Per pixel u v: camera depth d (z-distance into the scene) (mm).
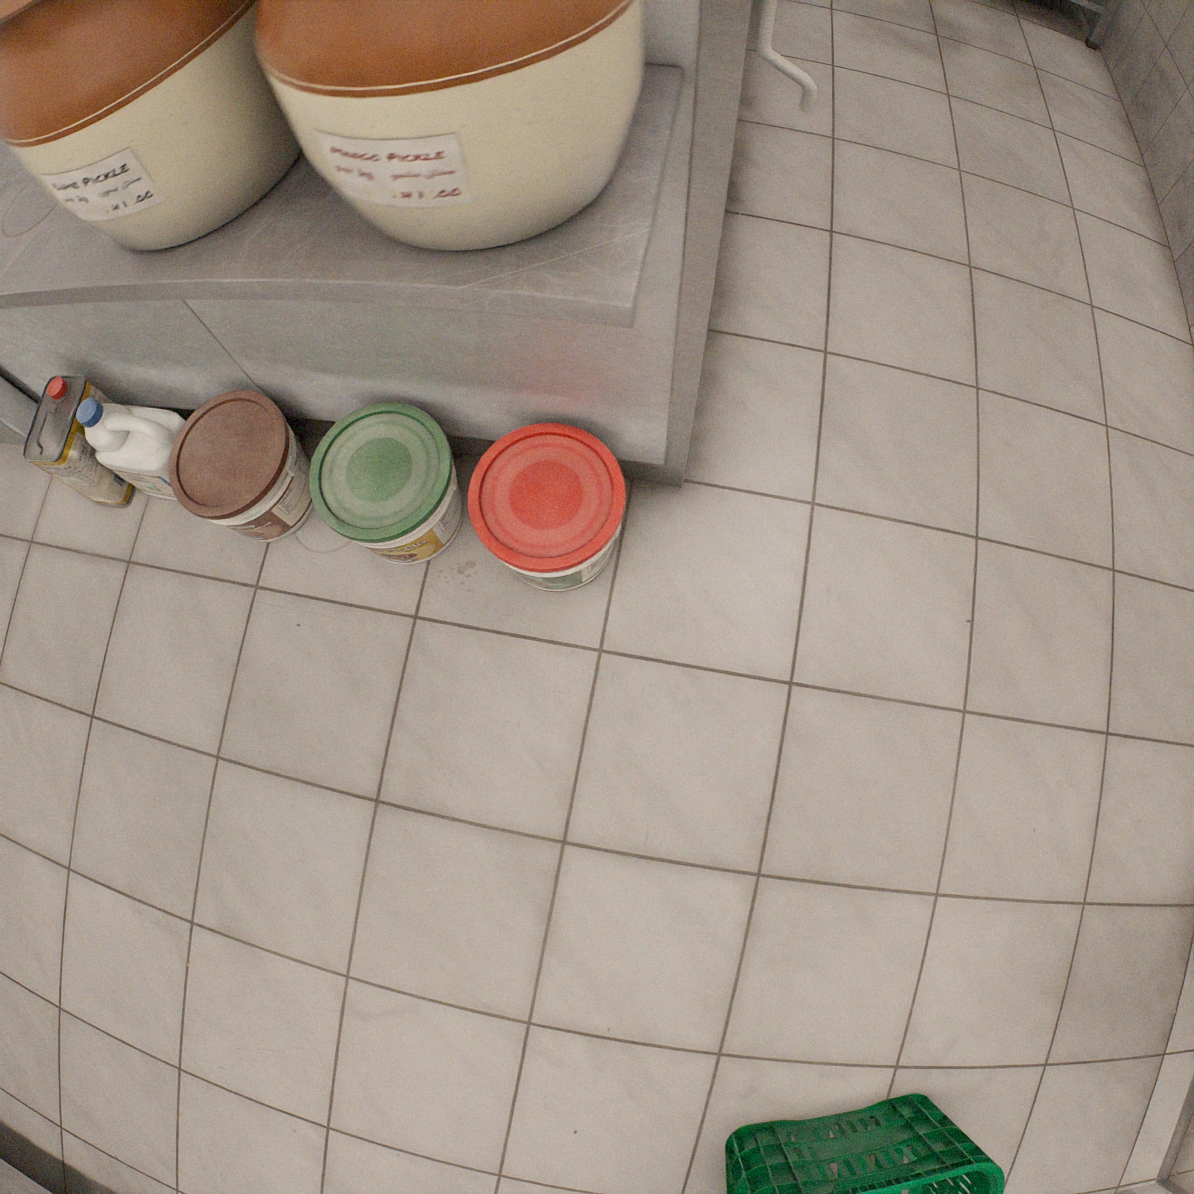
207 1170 1038
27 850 1183
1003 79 1521
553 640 1237
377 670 1237
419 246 429
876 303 1355
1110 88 1530
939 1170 770
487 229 406
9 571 1314
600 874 1154
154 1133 1054
